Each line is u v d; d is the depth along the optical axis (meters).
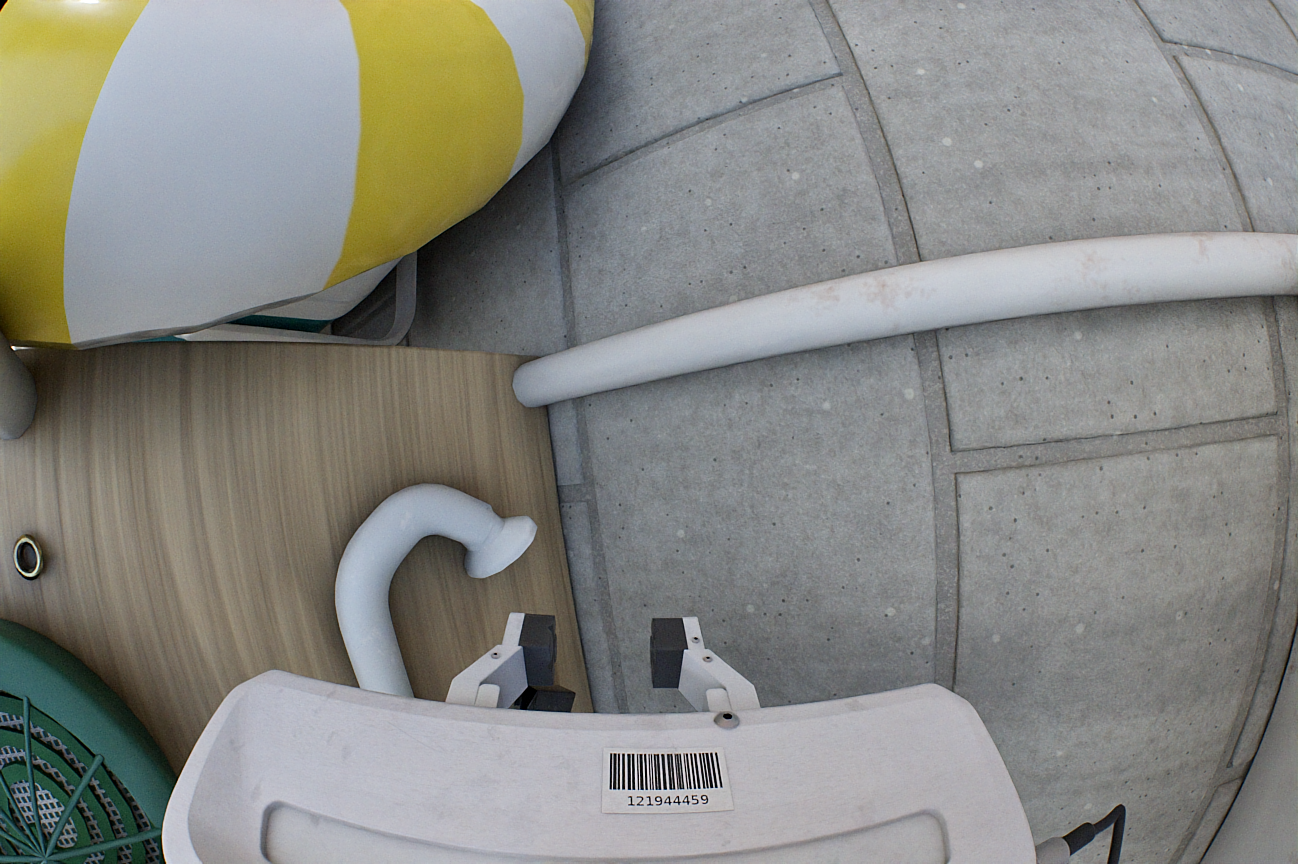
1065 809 0.147
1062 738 0.154
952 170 0.170
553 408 0.309
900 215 0.192
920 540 0.197
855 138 0.193
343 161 0.106
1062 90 0.128
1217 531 0.111
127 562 0.102
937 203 0.177
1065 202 0.143
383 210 0.134
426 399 0.231
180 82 0.051
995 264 0.145
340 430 0.190
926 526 0.195
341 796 0.070
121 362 0.103
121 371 0.104
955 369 0.183
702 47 0.228
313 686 0.095
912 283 0.163
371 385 0.205
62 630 0.069
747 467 0.241
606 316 0.280
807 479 0.225
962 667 0.186
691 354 0.220
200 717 0.113
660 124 0.249
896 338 0.196
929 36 0.159
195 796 0.050
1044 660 0.164
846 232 0.203
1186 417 0.121
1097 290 0.124
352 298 0.256
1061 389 0.157
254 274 0.107
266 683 0.090
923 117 0.172
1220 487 0.110
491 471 0.263
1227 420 0.107
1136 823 0.116
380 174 0.121
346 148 0.105
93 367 0.092
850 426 0.212
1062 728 0.155
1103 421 0.147
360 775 0.076
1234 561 0.103
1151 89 0.096
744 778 0.088
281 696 0.088
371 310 0.452
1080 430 0.154
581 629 0.313
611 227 0.273
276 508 0.161
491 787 0.081
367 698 0.096
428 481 0.229
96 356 0.093
